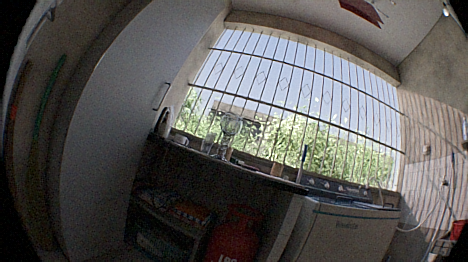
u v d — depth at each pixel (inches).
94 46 13.83
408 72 39.93
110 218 17.68
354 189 36.77
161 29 20.63
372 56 52.29
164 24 20.65
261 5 58.69
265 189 41.87
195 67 56.42
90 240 11.04
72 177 10.31
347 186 37.72
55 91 9.94
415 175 29.26
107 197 17.50
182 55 30.02
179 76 48.44
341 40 55.39
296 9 54.34
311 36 56.25
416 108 35.16
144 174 42.82
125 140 21.26
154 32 19.47
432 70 21.52
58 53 7.94
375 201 36.16
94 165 14.78
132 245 24.32
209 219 30.78
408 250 14.19
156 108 27.84
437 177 16.30
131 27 14.55
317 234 21.30
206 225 29.84
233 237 25.94
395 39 37.16
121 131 19.93
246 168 26.78
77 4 6.34
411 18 20.11
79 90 11.00
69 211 8.45
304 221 24.51
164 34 21.96
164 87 28.25
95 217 13.88
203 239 27.65
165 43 23.35
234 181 43.16
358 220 20.83
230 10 63.64
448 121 14.30
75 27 9.02
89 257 8.88
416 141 33.34
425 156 25.32
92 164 14.37
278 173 36.05
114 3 14.19
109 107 16.34
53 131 10.14
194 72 57.11
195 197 42.40
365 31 45.97
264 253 23.97
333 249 19.70
